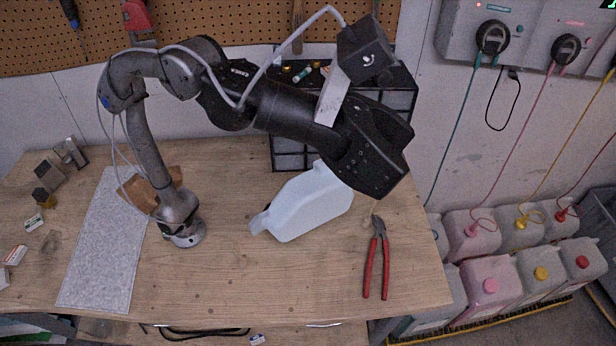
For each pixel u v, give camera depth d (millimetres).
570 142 1282
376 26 292
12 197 871
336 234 844
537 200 1632
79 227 814
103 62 838
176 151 1048
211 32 806
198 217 853
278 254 799
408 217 885
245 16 785
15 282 670
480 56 803
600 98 1084
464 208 1590
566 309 1477
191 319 667
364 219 846
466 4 713
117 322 1205
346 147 402
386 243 808
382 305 709
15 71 777
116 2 694
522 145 1269
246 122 394
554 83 1022
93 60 804
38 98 882
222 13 771
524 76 998
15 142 1005
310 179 776
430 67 967
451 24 769
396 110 854
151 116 1014
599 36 771
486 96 1062
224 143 1079
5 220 805
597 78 1006
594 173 1506
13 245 746
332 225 864
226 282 740
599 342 1341
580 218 1654
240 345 1201
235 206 899
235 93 344
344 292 732
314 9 788
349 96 407
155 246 795
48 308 633
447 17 784
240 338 1222
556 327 1410
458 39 790
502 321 1424
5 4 647
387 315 705
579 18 728
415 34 880
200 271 755
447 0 767
